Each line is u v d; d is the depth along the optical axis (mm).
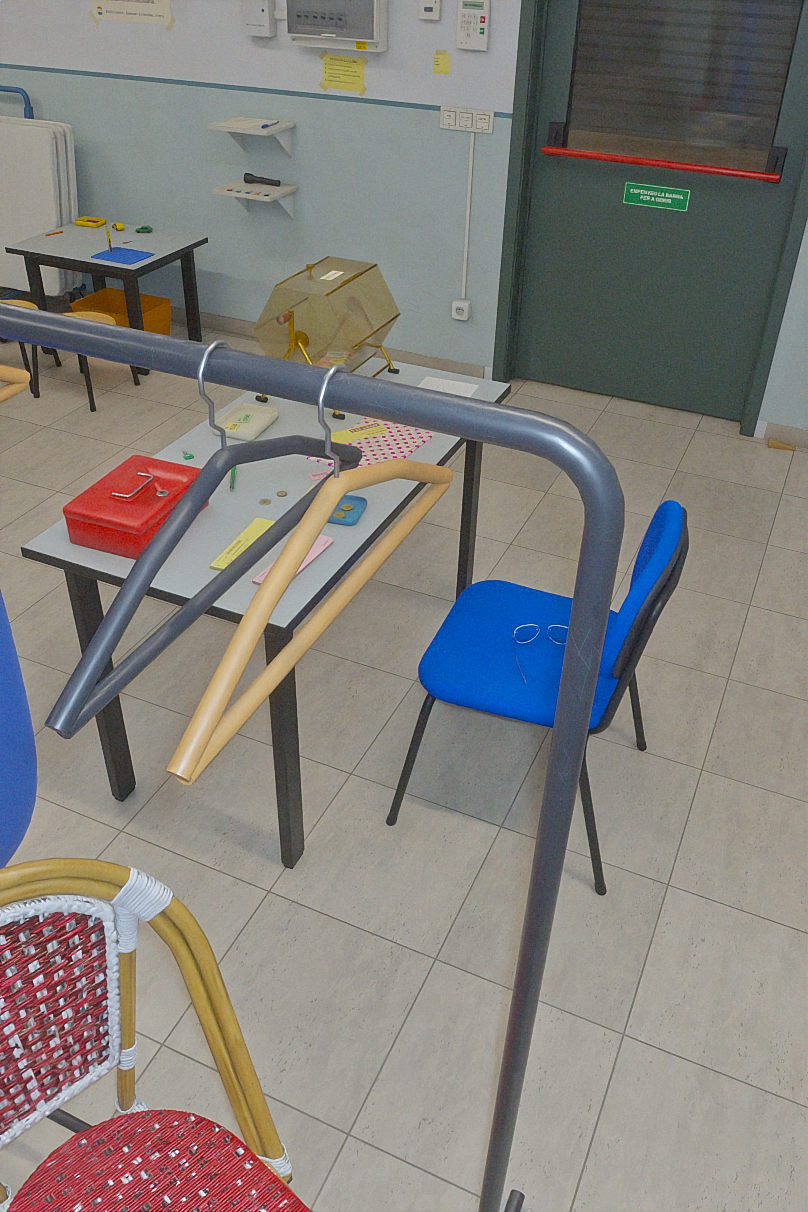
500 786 2459
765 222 3748
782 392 3955
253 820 2350
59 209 4605
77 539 1934
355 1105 1801
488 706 2063
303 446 797
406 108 3977
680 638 2968
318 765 2503
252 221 4541
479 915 2146
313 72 4056
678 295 4028
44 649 2853
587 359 4336
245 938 2085
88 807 2370
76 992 1229
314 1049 1887
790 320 3797
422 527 3449
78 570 1898
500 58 3731
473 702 2071
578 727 690
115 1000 1274
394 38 3851
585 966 2049
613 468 587
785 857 2295
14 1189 1666
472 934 2106
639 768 2521
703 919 2150
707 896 2200
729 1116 1798
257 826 2335
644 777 2495
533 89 3781
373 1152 1733
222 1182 1278
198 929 1261
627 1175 1711
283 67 4096
